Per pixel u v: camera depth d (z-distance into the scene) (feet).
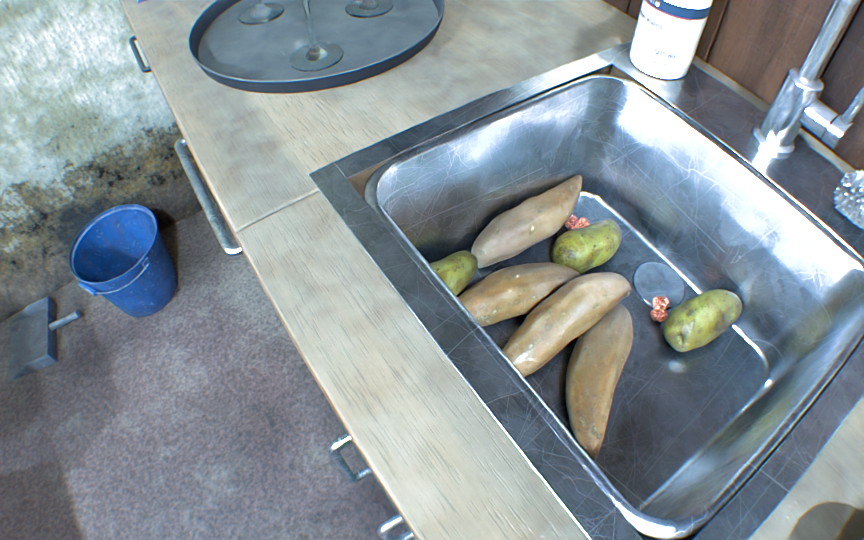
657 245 2.092
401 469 1.056
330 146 1.624
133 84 4.120
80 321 4.790
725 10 1.743
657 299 1.907
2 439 4.048
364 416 1.125
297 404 4.297
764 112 1.732
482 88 1.784
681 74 1.808
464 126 1.688
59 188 4.326
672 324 1.770
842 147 1.585
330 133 1.661
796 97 1.398
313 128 1.679
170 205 5.316
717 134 1.638
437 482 1.039
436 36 2.001
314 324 1.259
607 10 2.150
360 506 3.811
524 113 1.741
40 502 3.737
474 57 1.903
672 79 1.823
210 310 4.842
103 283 4.083
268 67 1.890
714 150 1.631
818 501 0.956
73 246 4.340
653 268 2.058
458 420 1.115
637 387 1.773
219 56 1.966
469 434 1.096
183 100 1.820
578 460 1.056
